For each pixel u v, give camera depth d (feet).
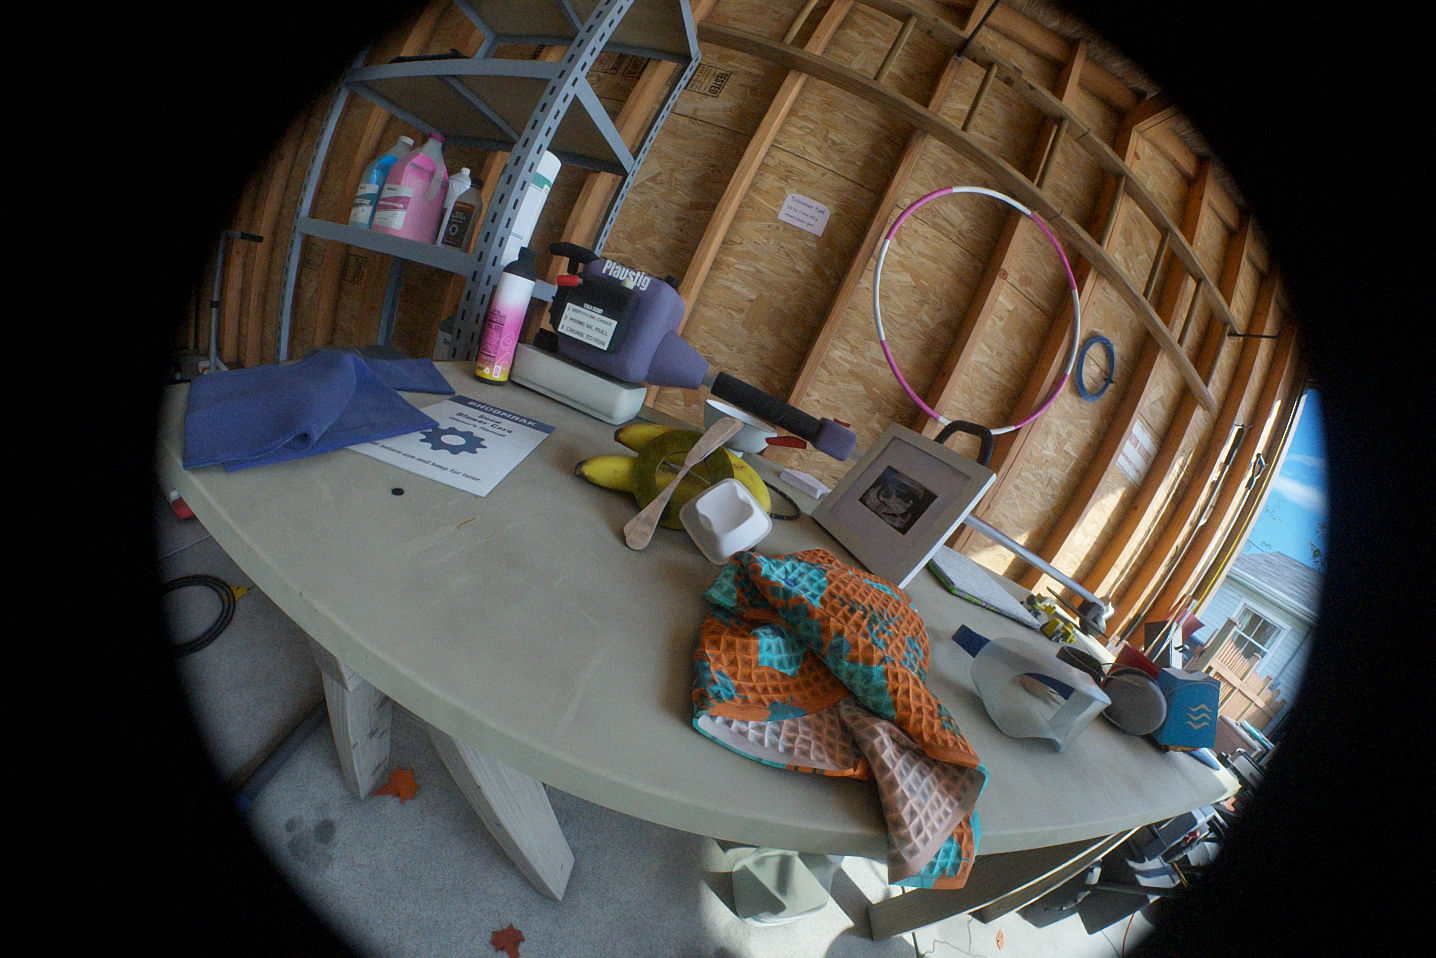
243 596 1.478
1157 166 2.035
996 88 2.109
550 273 2.841
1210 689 0.849
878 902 1.809
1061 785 0.628
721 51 2.210
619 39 1.897
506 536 0.698
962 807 0.477
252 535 0.317
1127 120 1.810
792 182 2.748
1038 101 1.850
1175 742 0.886
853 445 1.937
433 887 1.052
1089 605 2.438
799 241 2.956
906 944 1.577
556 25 1.704
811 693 0.659
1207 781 0.803
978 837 0.448
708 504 1.003
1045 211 2.294
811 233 2.923
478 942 0.930
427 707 0.371
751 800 0.429
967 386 3.336
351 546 0.444
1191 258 2.068
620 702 0.495
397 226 1.748
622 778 0.390
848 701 0.664
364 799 1.202
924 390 3.382
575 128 1.939
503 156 2.456
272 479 0.416
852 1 1.808
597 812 1.968
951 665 1.030
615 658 0.567
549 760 0.382
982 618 1.603
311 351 1.970
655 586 0.798
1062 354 2.866
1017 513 3.785
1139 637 4.325
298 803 0.908
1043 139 2.159
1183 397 3.048
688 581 0.875
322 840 0.860
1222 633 4.867
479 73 1.158
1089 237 2.231
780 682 0.654
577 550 0.780
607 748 0.418
